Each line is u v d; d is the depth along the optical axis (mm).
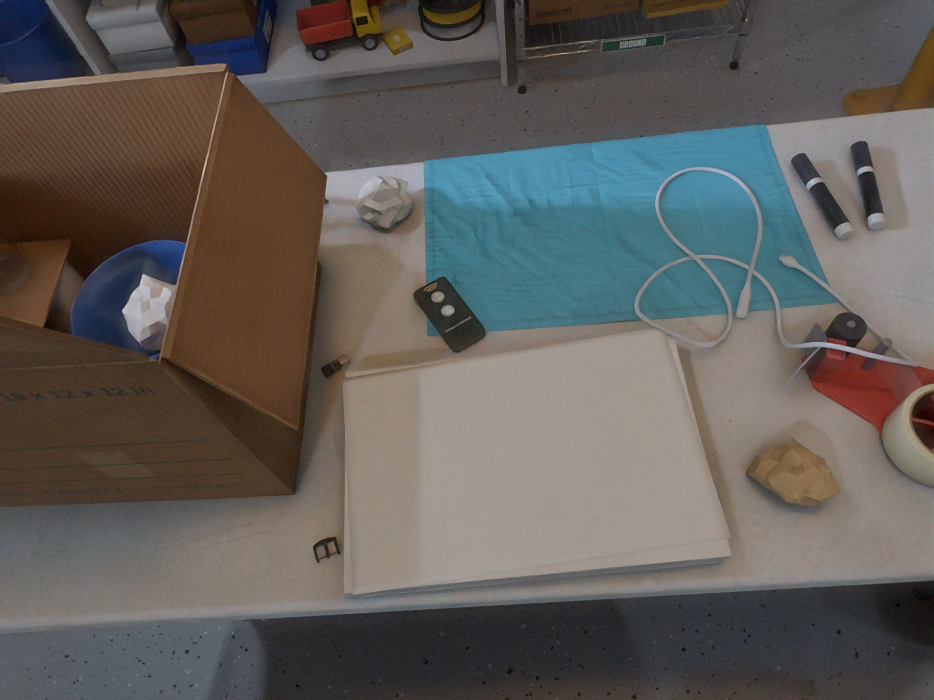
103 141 723
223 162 604
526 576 672
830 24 2100
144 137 718
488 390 769
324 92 2177
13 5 2161
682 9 1945
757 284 837
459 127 2059
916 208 866
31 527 786
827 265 840
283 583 725
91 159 745
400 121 2098
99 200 802
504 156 980
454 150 2015
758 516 706
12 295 817
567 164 962
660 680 1297
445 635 1377
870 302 809
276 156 682
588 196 930
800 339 796
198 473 705
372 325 869
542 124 2028
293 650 1394
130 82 658
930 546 674
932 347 774
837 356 718
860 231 858
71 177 769
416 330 858
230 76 644
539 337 835
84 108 685
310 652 1389
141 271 777
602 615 1363
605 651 1331
